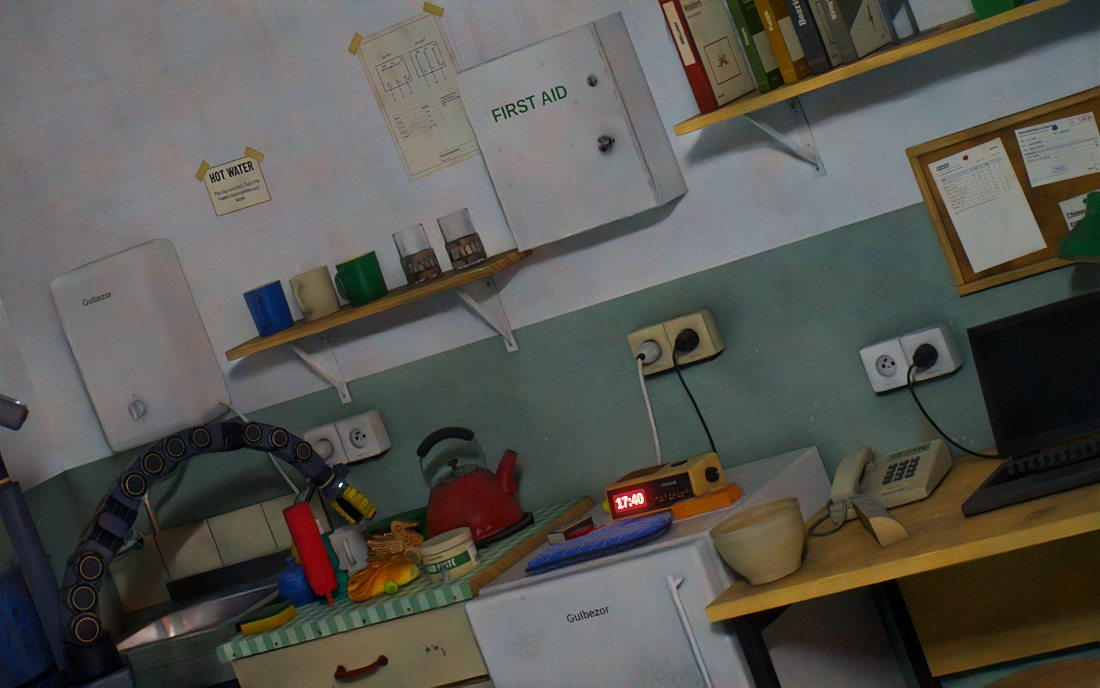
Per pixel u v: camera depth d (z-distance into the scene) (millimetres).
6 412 5568
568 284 5808
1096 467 4850
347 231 6033
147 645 5997
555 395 5871
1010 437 5154
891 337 5485
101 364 6205
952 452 5484
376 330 6045
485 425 5963
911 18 5274
